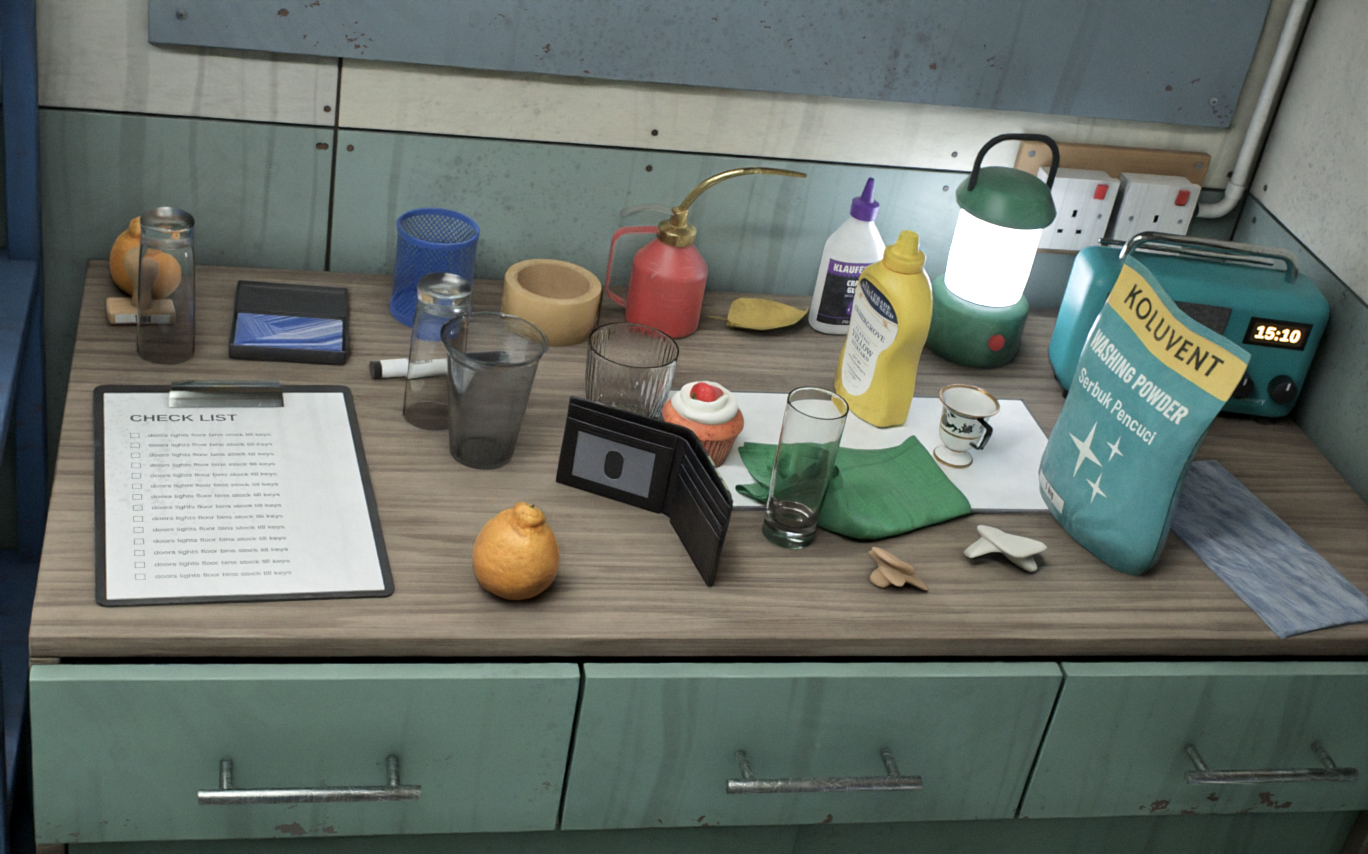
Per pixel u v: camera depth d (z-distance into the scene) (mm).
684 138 1886
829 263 1899
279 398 1641
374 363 1708
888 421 1773
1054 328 1924
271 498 1519
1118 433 1598
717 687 1467
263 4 1708
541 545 1432
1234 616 1609
